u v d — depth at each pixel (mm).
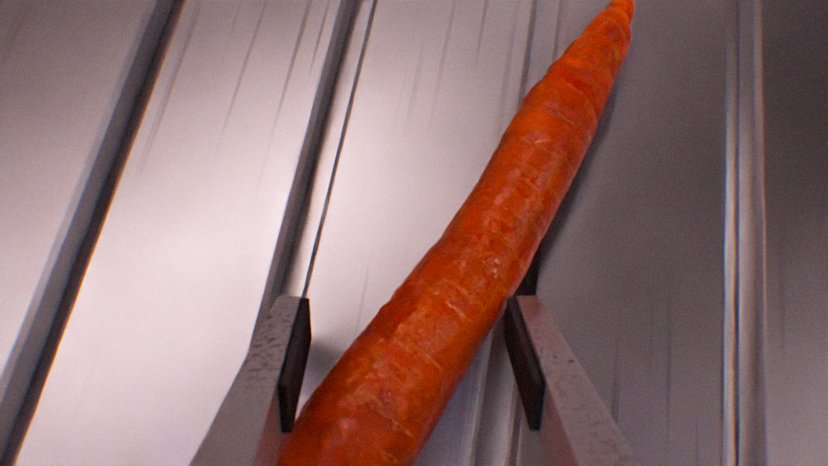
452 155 178
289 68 188
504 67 188
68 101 184
